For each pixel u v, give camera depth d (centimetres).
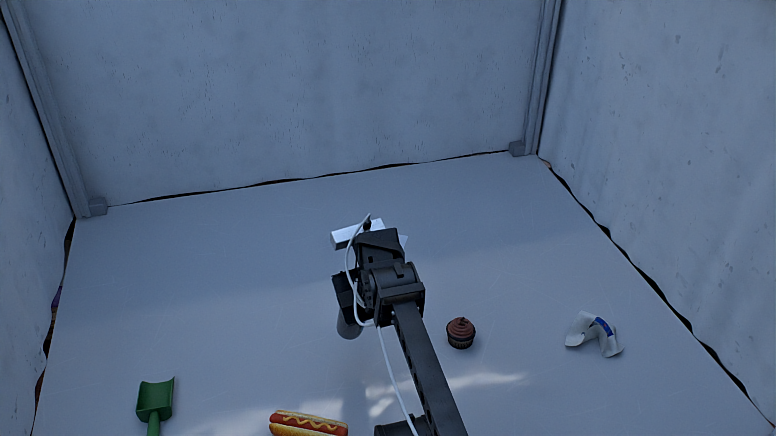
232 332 143.2
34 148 155.8
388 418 125.2
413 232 172.4
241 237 170.5
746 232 123.3
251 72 170.9
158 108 169.9
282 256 164.3
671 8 135.8
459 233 172.1
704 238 135.8
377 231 97.5
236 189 188.7
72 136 167.8
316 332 143.3
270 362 136.3
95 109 164.7
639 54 147.2
